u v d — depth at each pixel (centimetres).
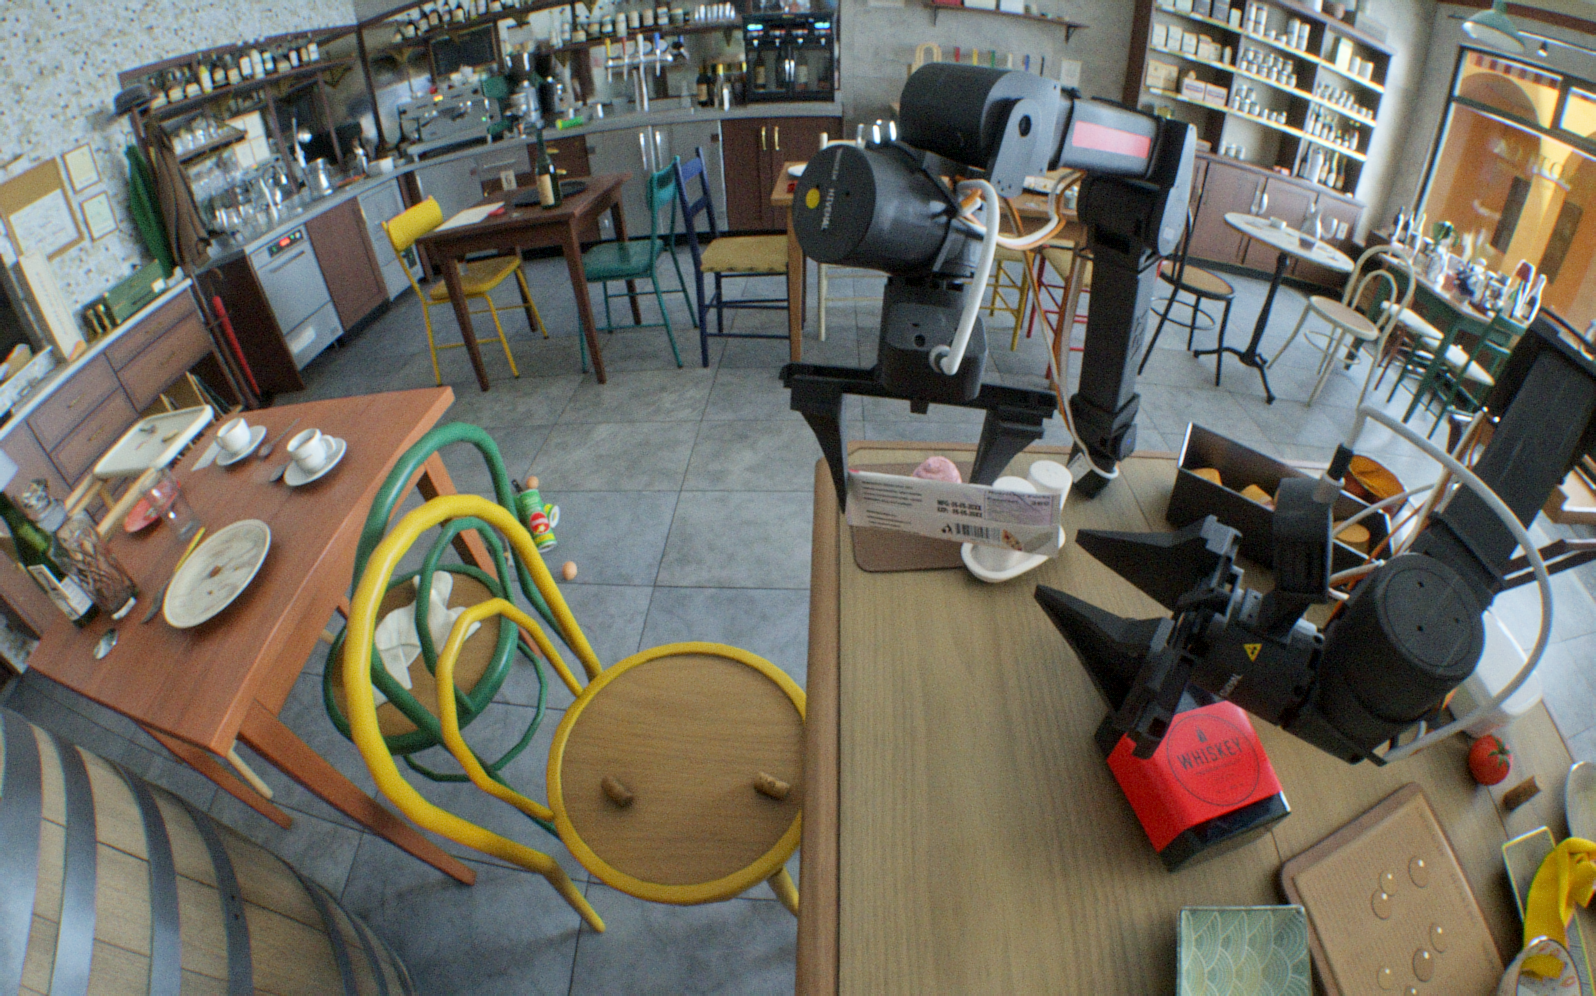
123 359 147.8
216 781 81.1
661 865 66.5
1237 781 36.9
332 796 65.6
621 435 211.5
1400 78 258.8
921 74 27.2
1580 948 18.9
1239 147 326.5
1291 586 21.3
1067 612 30.2
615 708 82.7
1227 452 66.3
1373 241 322.2
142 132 129.4
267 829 99.0
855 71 334.5
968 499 35.5
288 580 60.3
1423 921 28.8
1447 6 192.5
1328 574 20.2
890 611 58.4
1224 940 32.8
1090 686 51.5
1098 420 62.2
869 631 56.7
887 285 32.9
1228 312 220.8
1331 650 21.6
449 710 54.8
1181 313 307.6
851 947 36.2
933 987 33.9
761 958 93.7
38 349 119.7
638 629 149.4
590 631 148.6
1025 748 47.4
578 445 207.8
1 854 16.1
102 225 136.5
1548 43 122.8
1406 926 29.1
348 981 57.0
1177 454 77.6
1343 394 250.6
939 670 53.4
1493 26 96.0
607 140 316.0
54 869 21.6
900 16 305.6
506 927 93.9
